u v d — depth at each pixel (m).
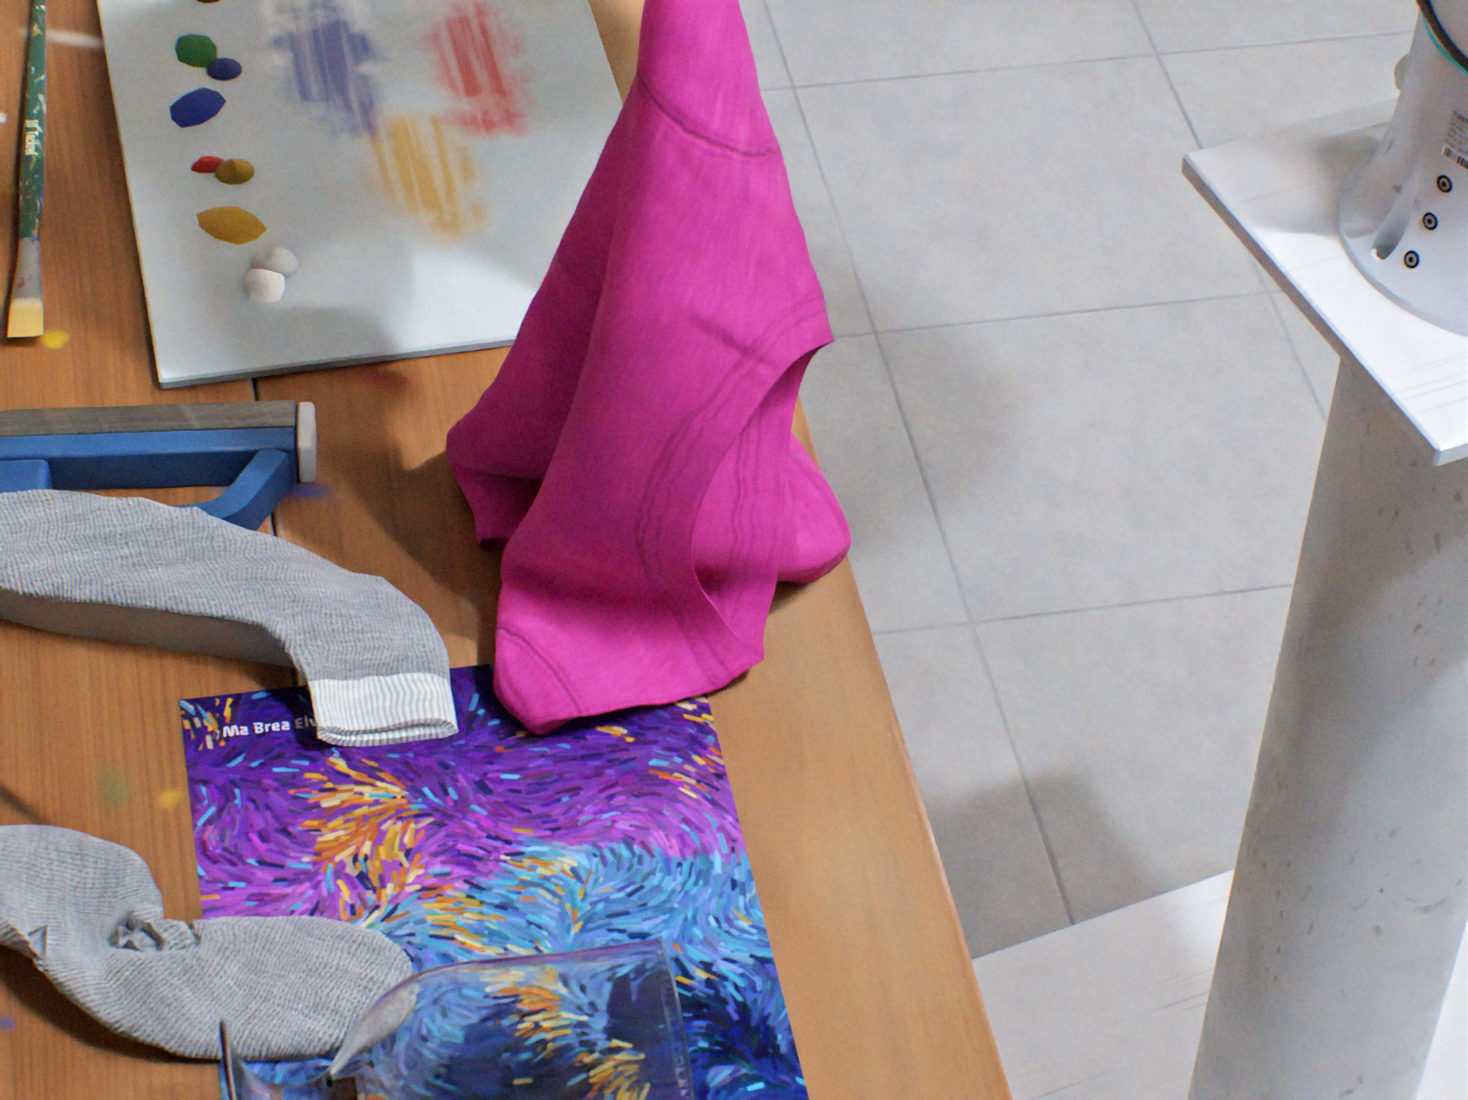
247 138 1.639
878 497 2.647
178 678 1.397
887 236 2.872
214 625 1.394
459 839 1.340
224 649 1.403
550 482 1.359
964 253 2.860
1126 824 2.418
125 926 1.283
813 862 1.338
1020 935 2.344
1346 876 1.823
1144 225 2.894
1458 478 1.618
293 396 1.520
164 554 1.410
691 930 1.311
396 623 1.400
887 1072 1.267
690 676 1.395
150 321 1.544
